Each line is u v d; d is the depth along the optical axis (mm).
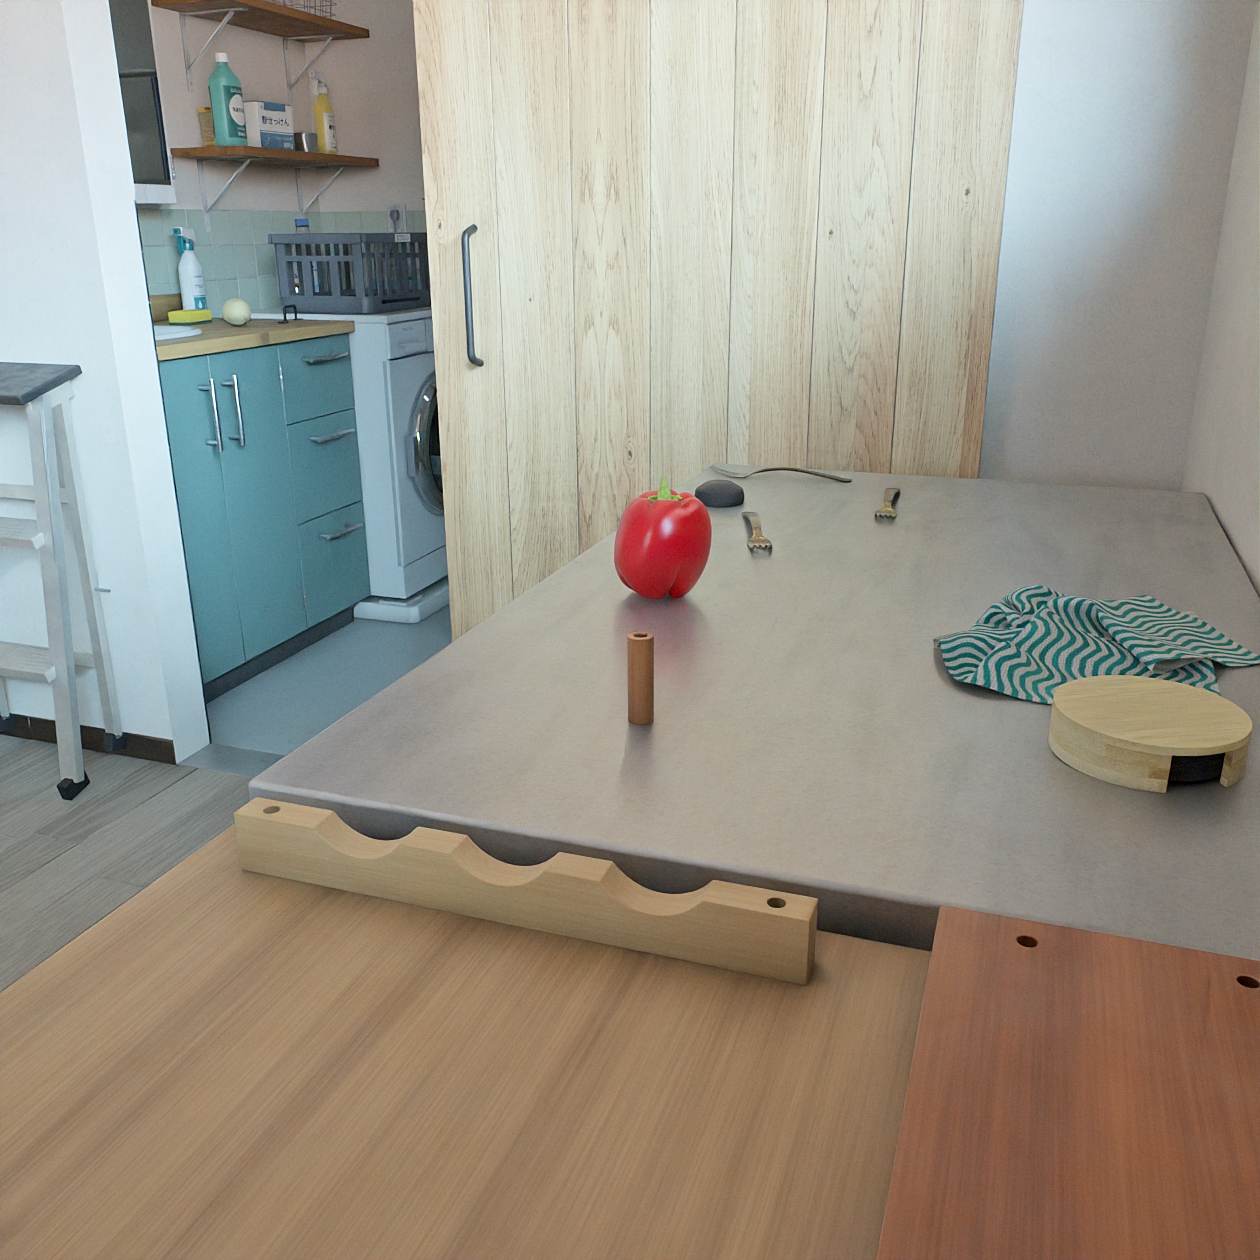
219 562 2808
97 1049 502
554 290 1893
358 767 718
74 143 2172
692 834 636
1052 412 1741
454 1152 445
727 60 1692
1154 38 1550
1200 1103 422
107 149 2224
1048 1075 437
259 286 3651
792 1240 405
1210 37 1528
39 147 2201
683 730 768
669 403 1887
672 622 978
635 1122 459
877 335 1743
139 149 2928
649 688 768
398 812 669
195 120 3311
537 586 1080
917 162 1650
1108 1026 463
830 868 602
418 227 3805
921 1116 417
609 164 1798
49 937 1960
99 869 2169
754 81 1689
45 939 1954
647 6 1706
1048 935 523
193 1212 418
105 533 2451
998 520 1309
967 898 574
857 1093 473
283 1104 470
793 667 877
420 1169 437
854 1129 454
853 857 612
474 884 589
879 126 1652
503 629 964
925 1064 443
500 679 857
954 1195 383
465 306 1912
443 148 1880
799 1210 417
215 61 3362
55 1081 483
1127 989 486
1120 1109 420
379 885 611
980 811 659
